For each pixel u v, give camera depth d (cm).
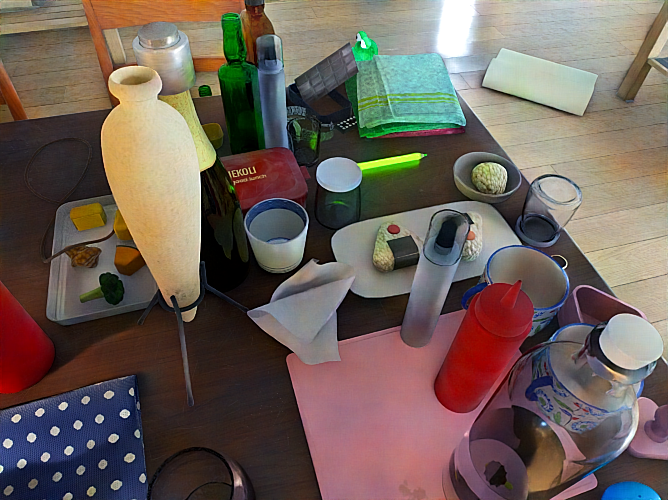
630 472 48.1
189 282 46.0
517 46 266.6
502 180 71.1
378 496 46.0
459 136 84.6
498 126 215.3
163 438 49.2
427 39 268.4
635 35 282.0
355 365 55.0
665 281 159.8
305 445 49.2
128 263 60.5
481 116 220.0
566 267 65.7
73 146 79.9
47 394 51.8
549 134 212.6
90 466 46.5
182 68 40.1
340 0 299.7
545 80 223.6
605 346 24.3
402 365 55.2
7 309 46.0
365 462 48.1
